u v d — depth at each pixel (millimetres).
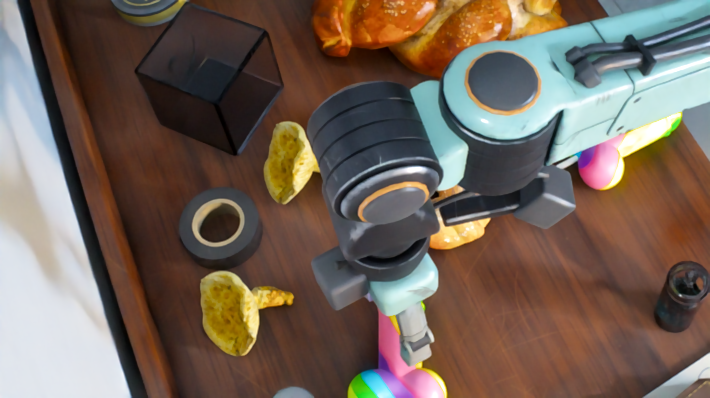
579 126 417
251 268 753
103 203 742
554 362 693
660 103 438
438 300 725
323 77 830
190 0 887
